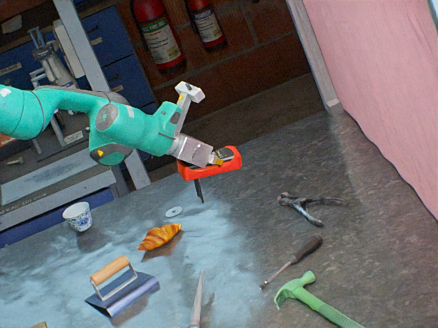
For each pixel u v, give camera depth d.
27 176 4.175
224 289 2.989
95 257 3.392
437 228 2.871
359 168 3.279
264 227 3.188
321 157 3.419
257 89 6.414
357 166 3.293
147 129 2.907
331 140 3.489
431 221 2.908
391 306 2.663
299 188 3.306
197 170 3.034
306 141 3.543
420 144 2.745
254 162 3.548
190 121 6.423
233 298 2.937
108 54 5.762
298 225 3.132
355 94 3.327
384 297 2.704
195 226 3.335
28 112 2.811
